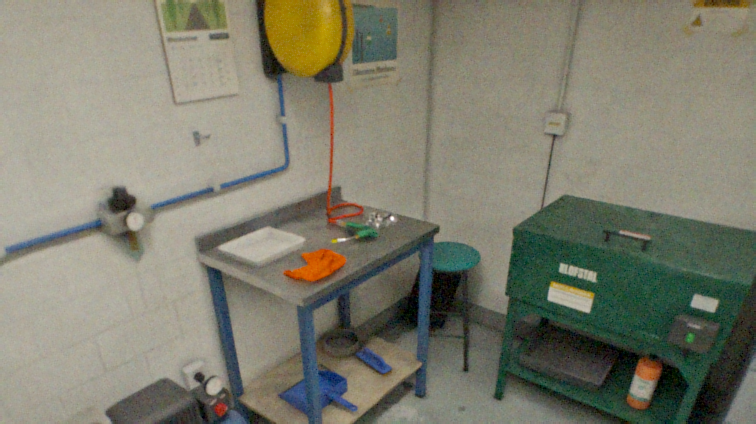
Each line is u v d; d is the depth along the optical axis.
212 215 1.893
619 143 2.207
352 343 2.565
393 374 2.353
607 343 2.630
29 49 1.306
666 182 2.155
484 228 2.809
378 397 2.218
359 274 1.774
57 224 1.493
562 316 2.112
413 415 2.438
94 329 1.685
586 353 2.490
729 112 1.925
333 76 1.702
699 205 2.114
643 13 1.965
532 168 2.497
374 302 2.923
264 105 1.910
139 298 1.774
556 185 2.457
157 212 1.721
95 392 1.763
